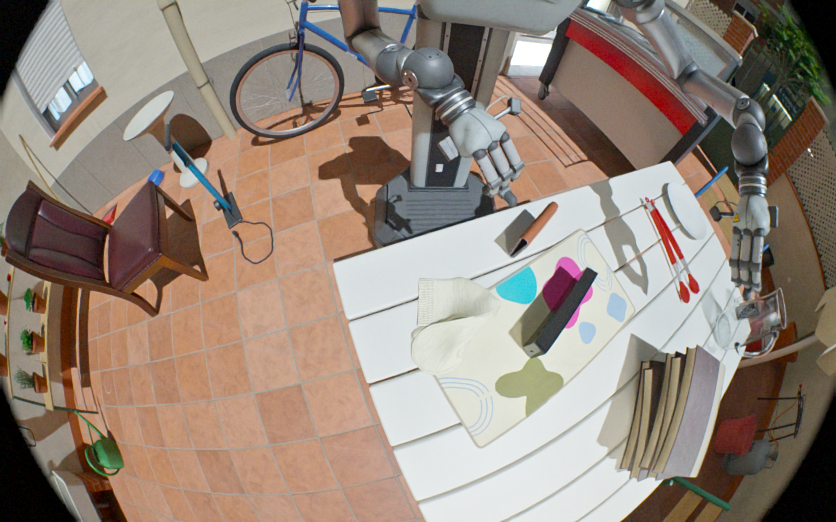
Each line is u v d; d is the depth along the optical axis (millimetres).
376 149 1481
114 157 1032
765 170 140
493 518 235
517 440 296
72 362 602
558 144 1619
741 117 170
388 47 359
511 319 375
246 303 1046
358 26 438
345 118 1604
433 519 237
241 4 836
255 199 1296
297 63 1090
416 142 820
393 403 318
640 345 357
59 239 362
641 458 222
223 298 1043
